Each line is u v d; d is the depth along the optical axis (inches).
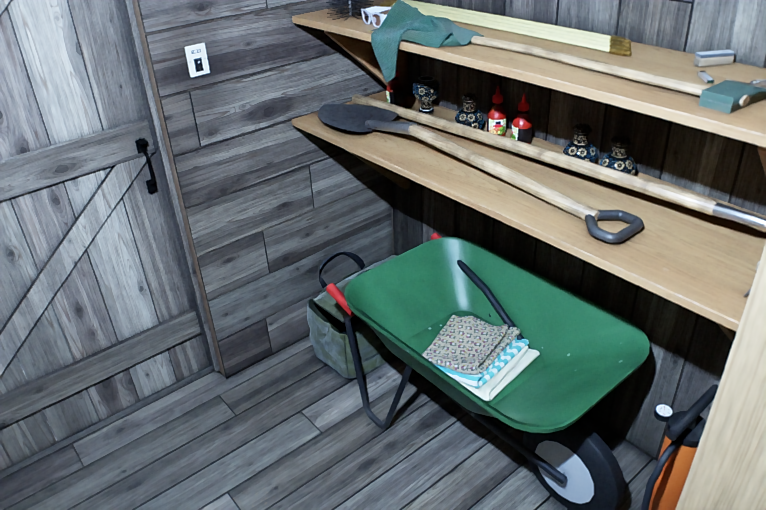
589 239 55.50
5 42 63.86
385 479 79.74
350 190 98.58
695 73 52.08
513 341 80.01
